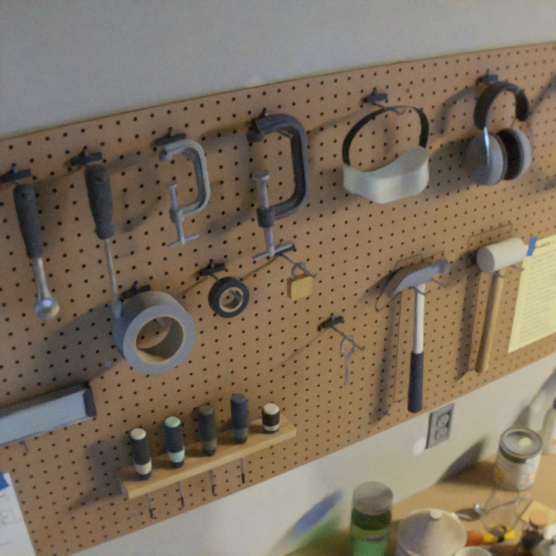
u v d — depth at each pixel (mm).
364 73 1237
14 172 1019
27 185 993
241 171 1206
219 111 1140
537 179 1564
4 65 977
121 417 1300
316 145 1253
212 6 1086
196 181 1174
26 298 1117
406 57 1295
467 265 1567
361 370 1545
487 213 1530
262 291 1331
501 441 1872
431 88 1319
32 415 1177
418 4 1258
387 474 1796
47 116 1039
